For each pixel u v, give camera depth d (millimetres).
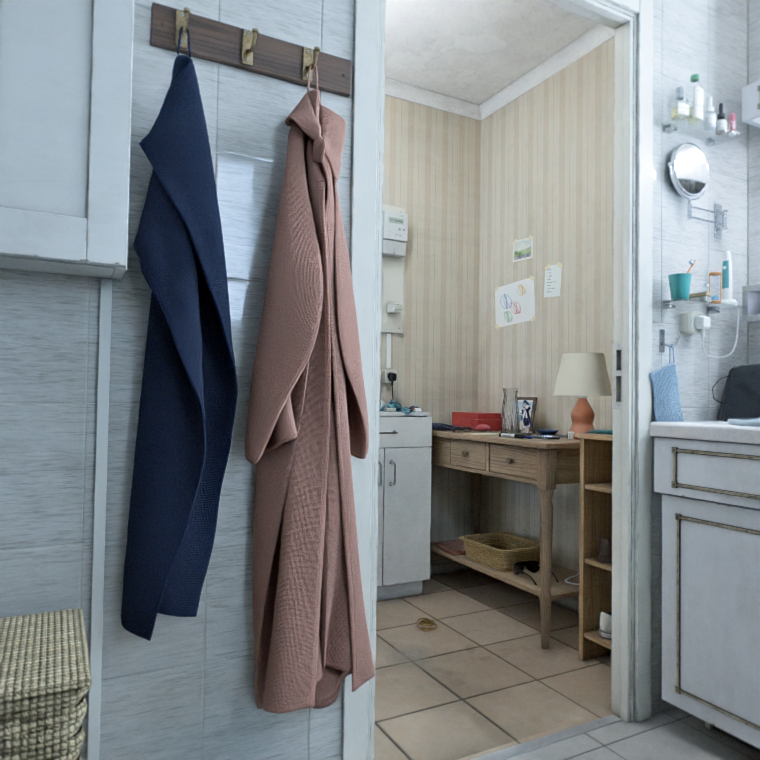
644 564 1775
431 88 3145
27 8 976
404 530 2770
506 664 2123
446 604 2729
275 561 1260
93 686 1103
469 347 3319
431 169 3226
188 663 1191
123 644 1138
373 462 1385
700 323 1840
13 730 777
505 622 2521
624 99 1820
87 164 1012
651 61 1828
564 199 2807
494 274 3244
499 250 3212
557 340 2822
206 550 1160
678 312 1883
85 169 1011
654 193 1841
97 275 1107
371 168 1383
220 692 1219
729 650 1533
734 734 1516
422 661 2137
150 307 1134
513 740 1653
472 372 3325
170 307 1078
